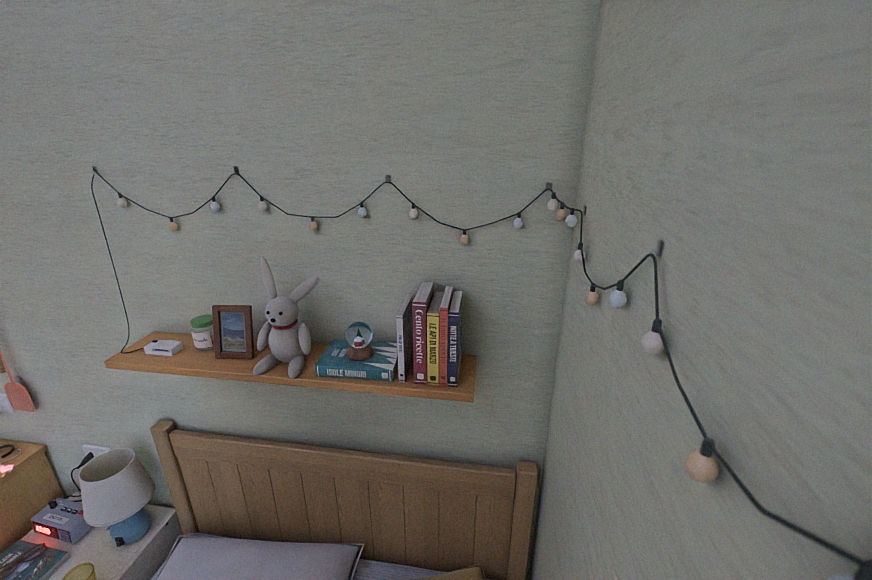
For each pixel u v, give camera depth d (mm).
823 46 231
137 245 1103
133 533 1318
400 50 829
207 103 933
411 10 800
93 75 953
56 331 1266
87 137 1012
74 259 1155
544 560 1050
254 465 1265
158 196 1039
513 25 782
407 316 940
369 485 1225
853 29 212
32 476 1434
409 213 927
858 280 202
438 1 788
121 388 1310
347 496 1258
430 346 897
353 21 824
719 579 304
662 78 452
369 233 982
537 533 1188
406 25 811
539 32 779
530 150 857
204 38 883
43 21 926
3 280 1227
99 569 1254
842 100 217
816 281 228
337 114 894
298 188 970
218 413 1280
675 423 384
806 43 244
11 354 1337
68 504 1403
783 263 254
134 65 929
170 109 952
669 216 418
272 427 1263
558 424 951
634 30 553
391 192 937
